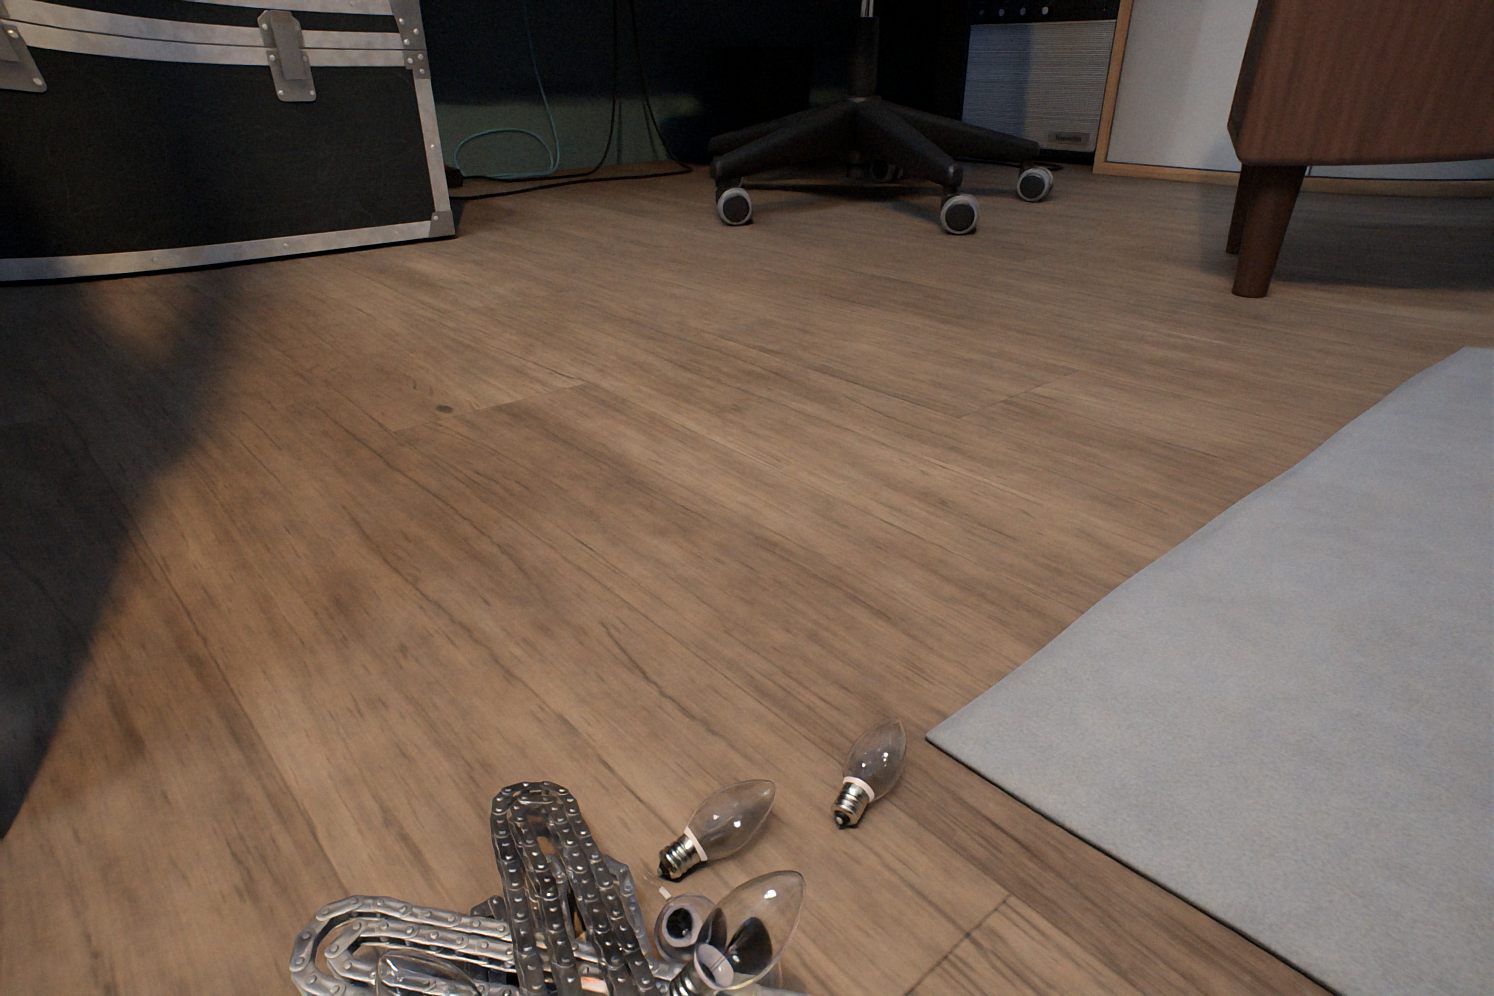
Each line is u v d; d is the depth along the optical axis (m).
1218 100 1.845
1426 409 0.743
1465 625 0.477
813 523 0.585
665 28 2.278
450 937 0.280
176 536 0.576
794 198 1.810
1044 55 2.205
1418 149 0.947
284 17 1.189
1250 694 0.425
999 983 0.301
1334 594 0.501
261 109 1.218
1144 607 0.489
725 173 1.509
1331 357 0.878
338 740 0.407
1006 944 0.314
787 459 0.676
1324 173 1.749
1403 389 0.785
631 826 0.360
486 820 0.364
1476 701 0.425
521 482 0.643
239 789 0.382
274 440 0.713
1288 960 0.309
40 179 1.112
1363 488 0.617
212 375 0.851
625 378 0.844
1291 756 0.389
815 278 1.200
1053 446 0.694
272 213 1.264
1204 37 1.835
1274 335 0.945
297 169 1.266
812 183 1.997
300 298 1.106
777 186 1.961
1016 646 0.465
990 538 0.566
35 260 1.128
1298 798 0.368
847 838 0.354
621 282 1.184
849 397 0.795
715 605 0.500
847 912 0.325
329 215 1.310
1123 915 0.324
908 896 0.331
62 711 0.430
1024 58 2.245
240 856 0.351
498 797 0.343
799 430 0.727
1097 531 0.574
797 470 0.658
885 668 0.449
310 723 0.417
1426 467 0.645
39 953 0.324
